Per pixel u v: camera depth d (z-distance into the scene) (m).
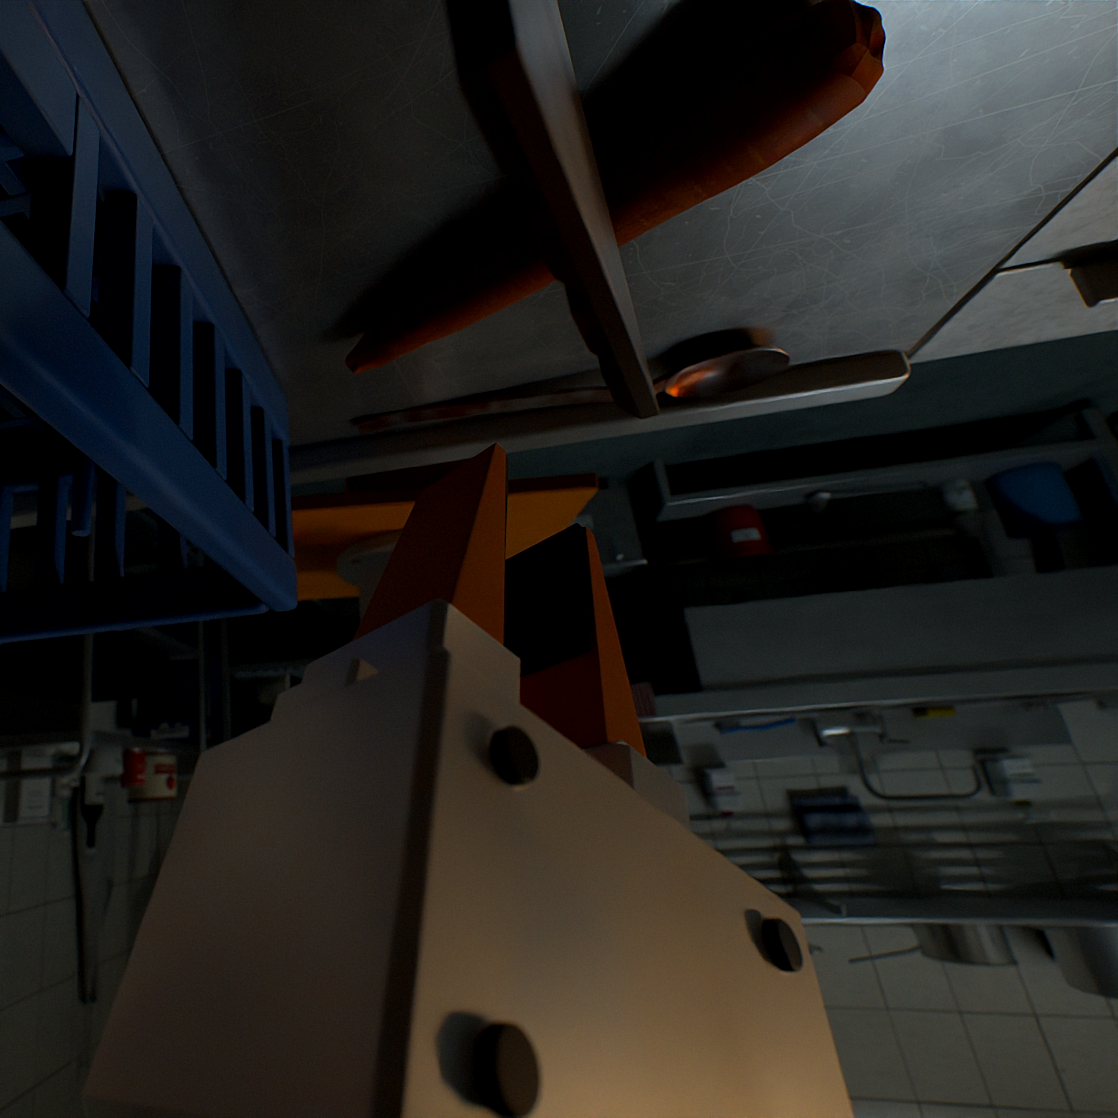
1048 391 2.202
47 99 0.138
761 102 0.169
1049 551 2.732
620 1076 0.063
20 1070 2.108
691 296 0.272
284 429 0.309
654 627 2.969
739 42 0.179
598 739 0.114
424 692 0.072
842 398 0.331
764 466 2.612
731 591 2.942
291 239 0.232
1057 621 2.087
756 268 0.259
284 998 0.061
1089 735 2.537
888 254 0.257
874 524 2.789
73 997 2.408
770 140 0.173
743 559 2.582
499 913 0.063
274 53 0.173
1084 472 2.788
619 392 0.104
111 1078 0.075
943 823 2.549
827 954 2.509
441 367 0.309
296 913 0.067
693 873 0.087
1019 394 2.208
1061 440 2.555
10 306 0.115
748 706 2.182
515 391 0.332
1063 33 0.184
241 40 0.170
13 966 2.134
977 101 0.201
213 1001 0.069
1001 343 0.322
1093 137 0.216
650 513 3.014
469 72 0.056
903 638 2.158
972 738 2.589
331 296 0.261
